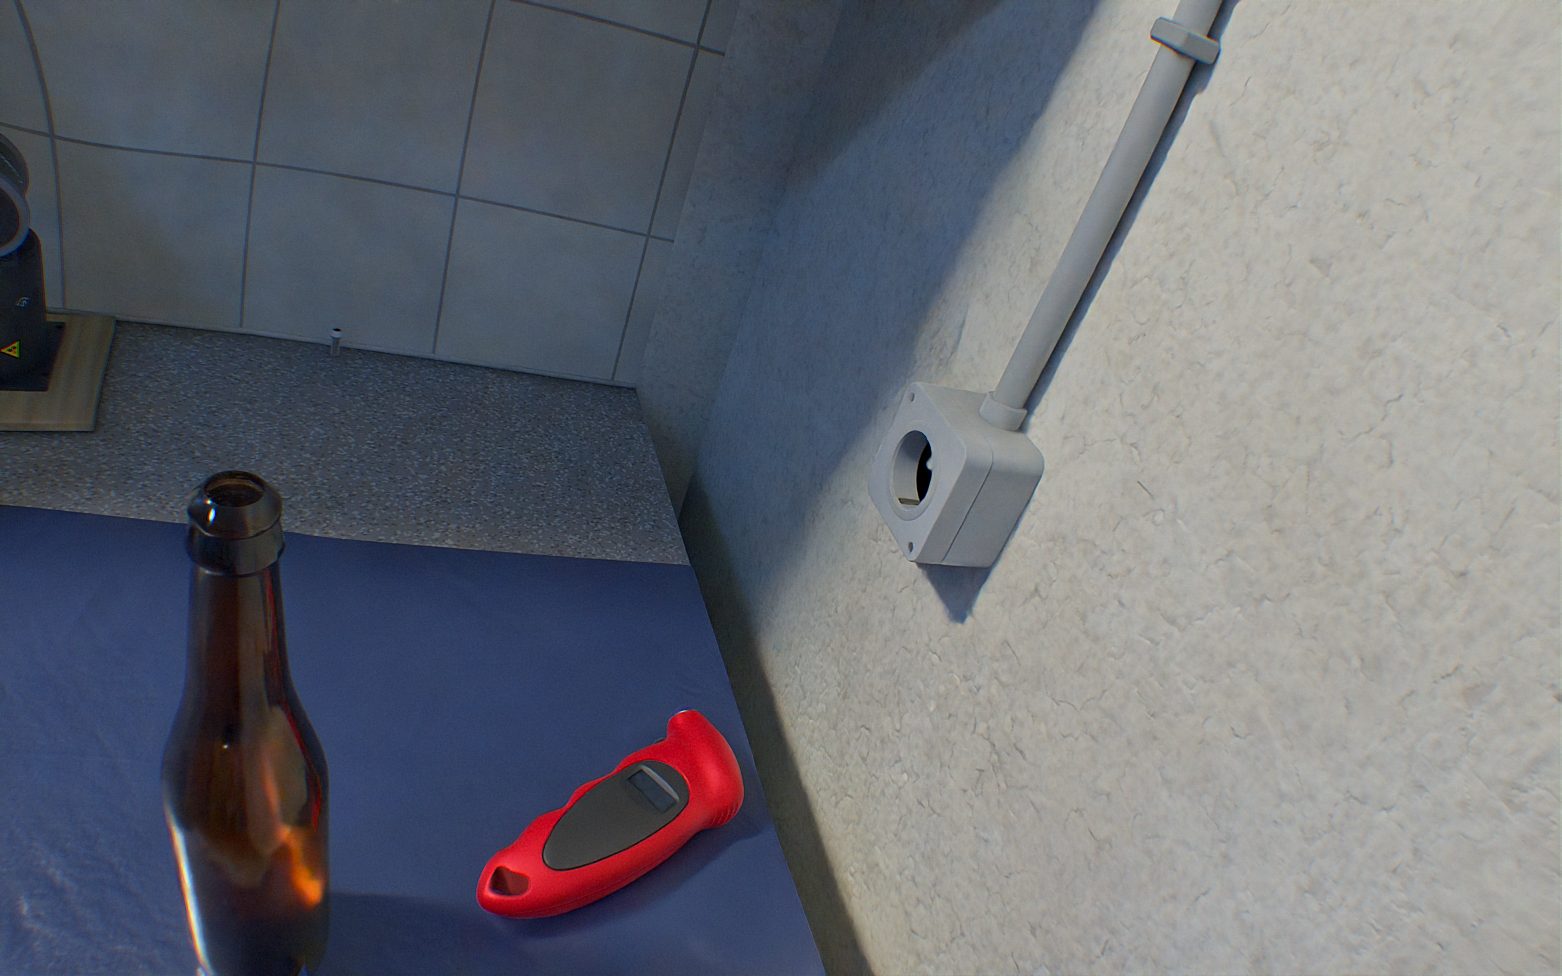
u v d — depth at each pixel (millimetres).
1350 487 305
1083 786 406
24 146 591
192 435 607
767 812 511
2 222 505
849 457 631
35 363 578
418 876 417
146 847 373
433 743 478
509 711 511
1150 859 367
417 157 689
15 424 541
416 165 692
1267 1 343
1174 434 378
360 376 729
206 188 651
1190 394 373
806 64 730
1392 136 292
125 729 415
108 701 423
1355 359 306
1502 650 248
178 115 612
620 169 737
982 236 514
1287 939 303
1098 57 438
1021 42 496
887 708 558
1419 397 282
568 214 747
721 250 803
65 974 323
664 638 597
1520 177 250
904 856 526
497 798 464
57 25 559
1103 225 408
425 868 421
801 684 665
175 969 336
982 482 441
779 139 760
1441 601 269
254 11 589
